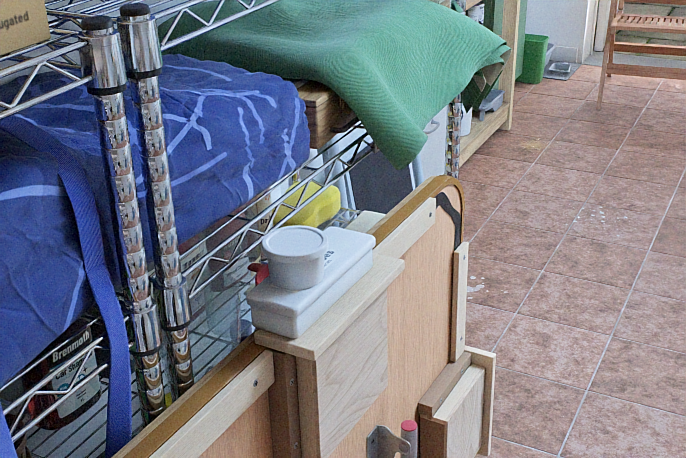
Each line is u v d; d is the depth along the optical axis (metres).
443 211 1.405
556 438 2.595
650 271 3.418
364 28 1.302
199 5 1.414
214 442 0.949
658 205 3.912
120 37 0.754
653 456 2.524
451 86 1.386
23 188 0.728
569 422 2.656
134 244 0.824
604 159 4.363
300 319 0.979
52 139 0.780
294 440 1.053
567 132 4.682
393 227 1.247
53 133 0.840
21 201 0.722
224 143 0.965
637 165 4.293
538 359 2.933
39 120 0.910
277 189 1.852
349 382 1.093
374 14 1.379
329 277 1.017
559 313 3.172
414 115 1.312
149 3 1.386
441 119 3.778
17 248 0.718
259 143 1.025
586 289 3.311
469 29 1.433
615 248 3.580
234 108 1.001
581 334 3.055
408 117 1.237
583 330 3.076
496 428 2.637
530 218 3.824
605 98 5.129
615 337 3.041
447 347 1.554
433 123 3.675
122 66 0.754
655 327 3.086
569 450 2.550
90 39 0.731
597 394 2.769
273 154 1.054
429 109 1.350
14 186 0.724
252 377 0.965
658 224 3.755
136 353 0.872
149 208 0.855
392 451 1.342
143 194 0.875
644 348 2.979
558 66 5.572
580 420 2.663
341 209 1.760
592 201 3.958
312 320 1.004
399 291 1.313
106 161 0.786
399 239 1.242
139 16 0.771
